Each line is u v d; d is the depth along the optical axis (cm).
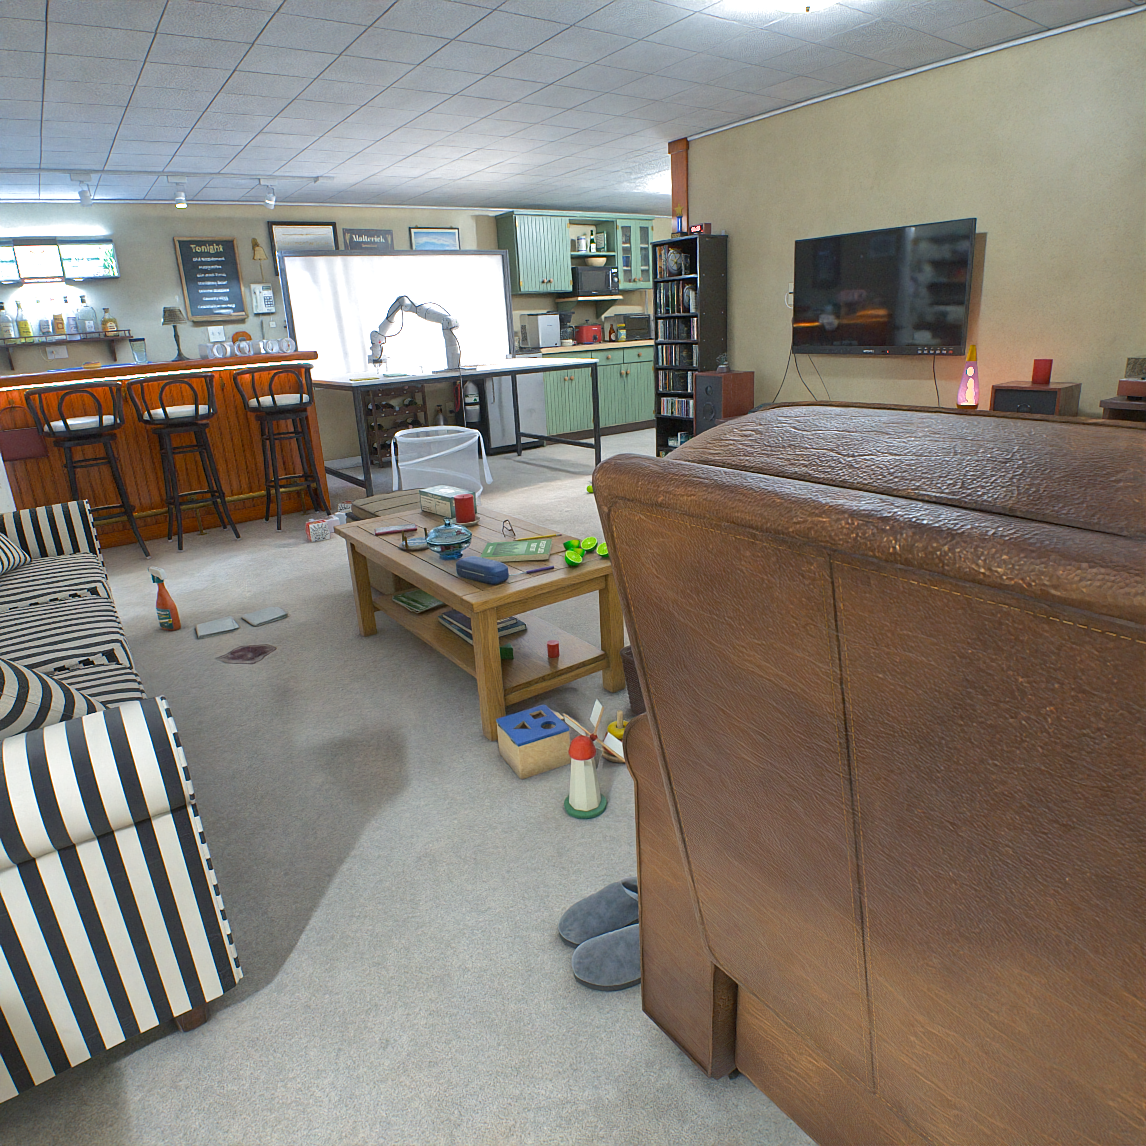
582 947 134.9
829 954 69.4
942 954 55.9
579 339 753.6
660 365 485.3
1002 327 332.8
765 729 61.7
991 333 337.3
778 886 71.5
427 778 198.0
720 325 459.0
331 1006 130.7
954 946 54.3
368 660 271.6
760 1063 103.6
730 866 77.7
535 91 346.8
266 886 161.1
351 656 275.7
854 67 331.7
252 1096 114.8
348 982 135.7
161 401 402.1
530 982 133.9
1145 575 33.5
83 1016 111.8
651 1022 124.6
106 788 103.5
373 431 665.7
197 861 117.3
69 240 504.6
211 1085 116.7
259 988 135.0
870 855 57.7
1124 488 40.0
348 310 563.7
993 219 324.9
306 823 181.9
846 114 368.7
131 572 394.5
